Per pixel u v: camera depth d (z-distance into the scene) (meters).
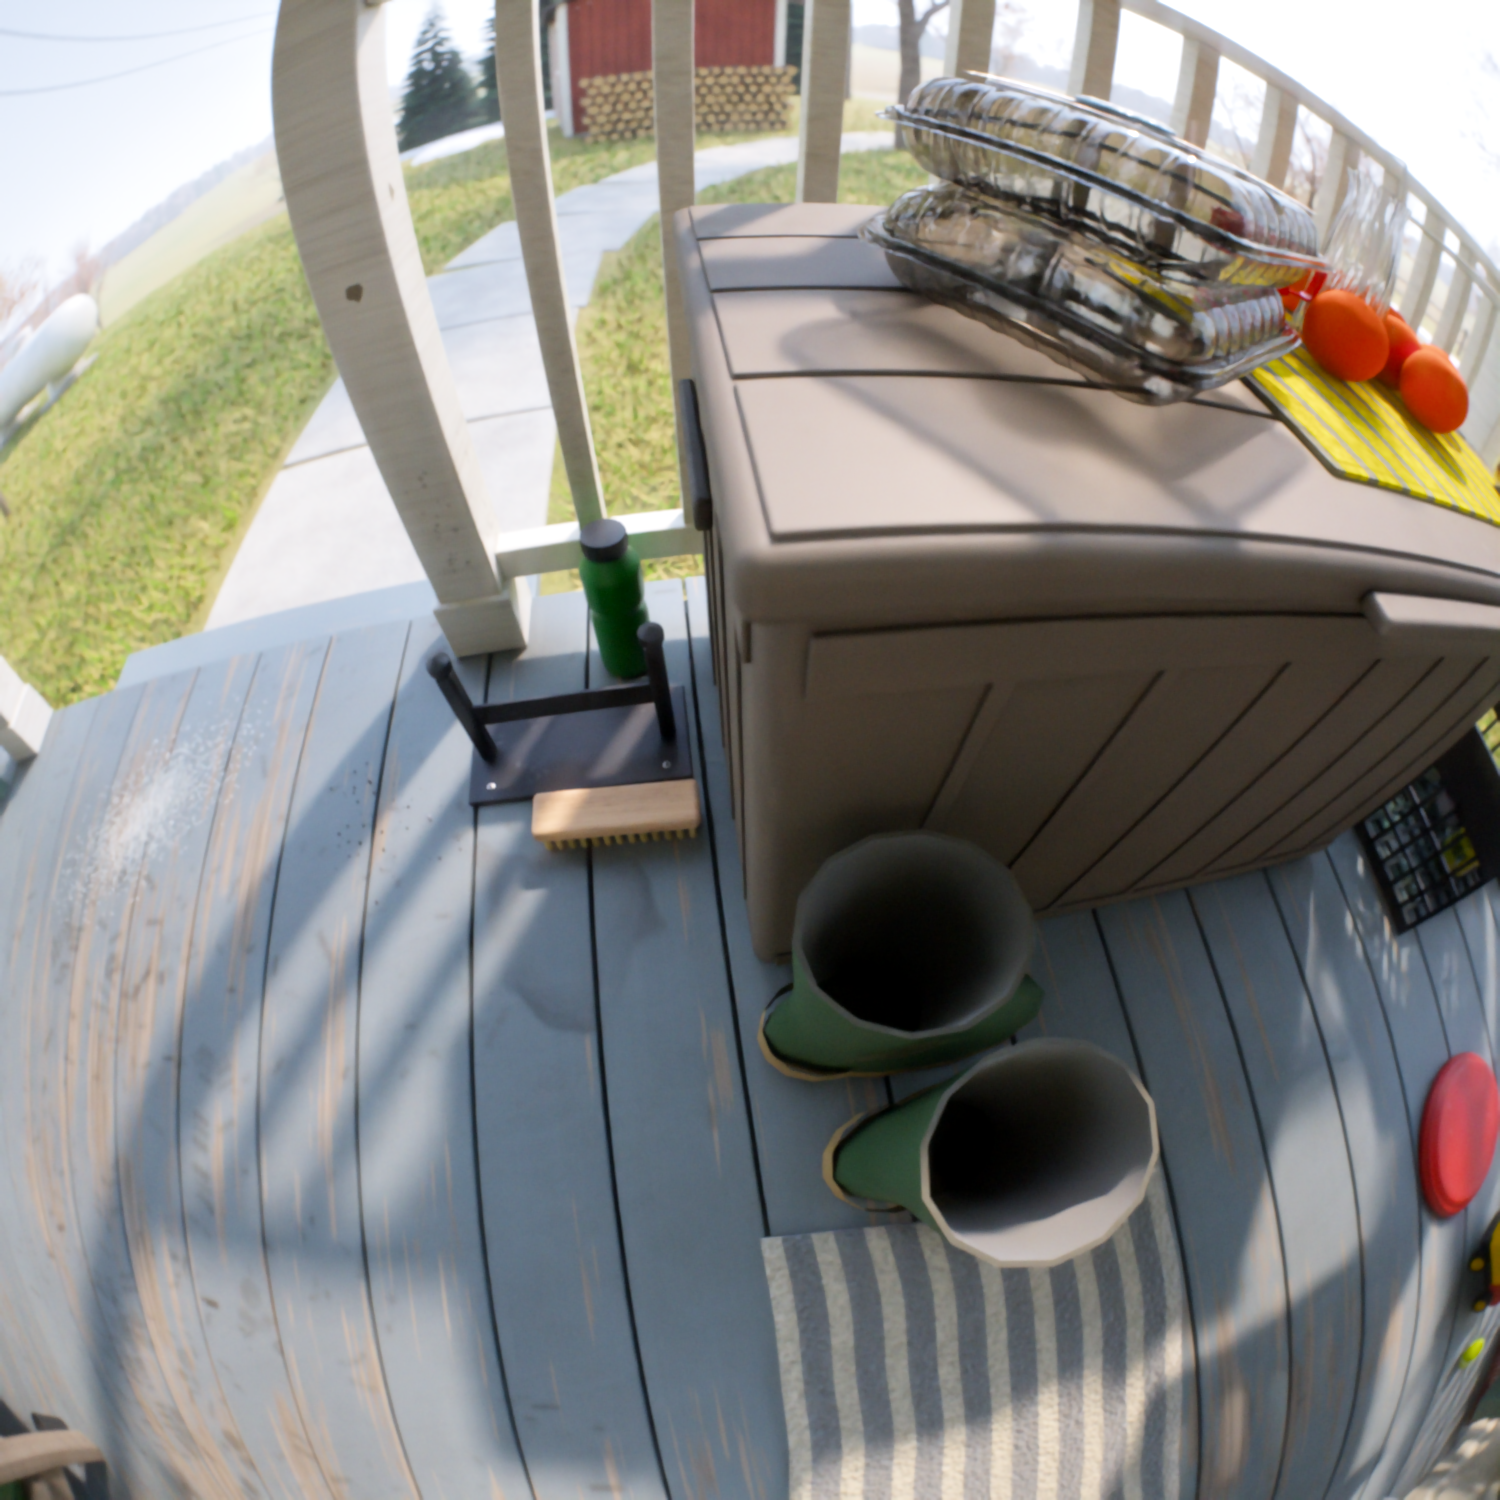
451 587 0.792
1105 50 0.309
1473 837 0.572
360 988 0.671
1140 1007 0.678
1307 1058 0.638
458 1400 0.451
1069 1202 0.331
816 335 0.286
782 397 0.253
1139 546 0.223
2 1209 0.346
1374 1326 0.432
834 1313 0.517
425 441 0.609
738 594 0.221
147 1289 0.422
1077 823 0.475
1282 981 0.688
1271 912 0.734
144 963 0.645
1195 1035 0.660
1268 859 0.705
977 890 0.399
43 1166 0.452
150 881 0.702
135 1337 0.364
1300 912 0.733
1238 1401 0.428
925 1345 0.500
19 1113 0.479
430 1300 0.506
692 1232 0.564
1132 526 0.223
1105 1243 0.542
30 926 0.638
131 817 0.748
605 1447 0.443
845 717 0.308
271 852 0.737
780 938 0.600
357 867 0.734
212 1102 0.575
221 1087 0.586
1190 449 0.257
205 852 0.733
